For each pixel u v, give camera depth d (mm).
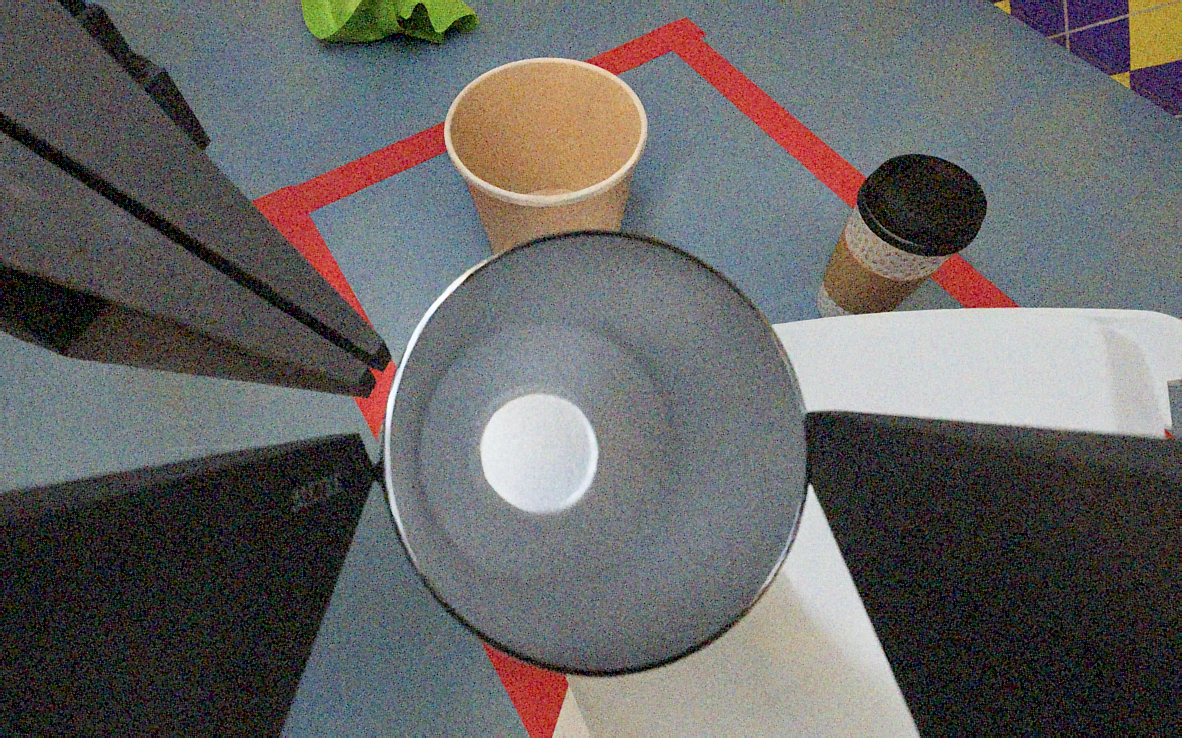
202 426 359
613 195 328
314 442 89
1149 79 485
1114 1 479
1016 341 186
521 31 535
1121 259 417
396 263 415
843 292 355
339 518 93
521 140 393
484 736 285
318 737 285
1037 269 413
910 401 195
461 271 412
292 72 509
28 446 353
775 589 187
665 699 189
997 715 55
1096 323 177
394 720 288
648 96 495
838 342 224
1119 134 474
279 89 499
